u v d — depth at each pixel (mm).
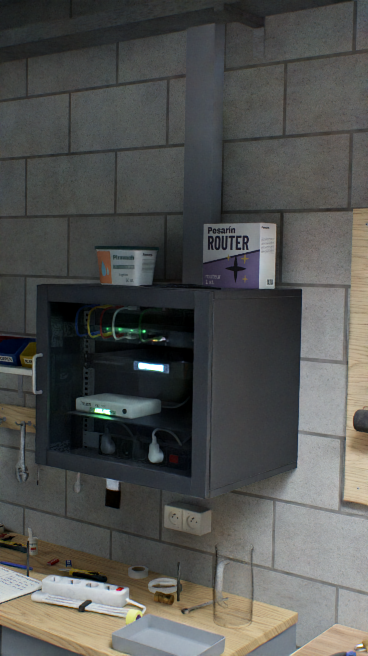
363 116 2269
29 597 2516
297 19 2369
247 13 2358
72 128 2870
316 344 2377
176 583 2611
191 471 2099
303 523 2424
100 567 2774
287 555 2458
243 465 2202
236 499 2552
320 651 2198
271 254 2310
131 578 2683
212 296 2056
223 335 2099
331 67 2316
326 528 2382
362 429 2217
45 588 2528
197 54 2506
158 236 2680
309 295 2383
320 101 2339
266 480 2489
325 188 2341
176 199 2634
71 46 2766
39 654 2343
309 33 2350
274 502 2476
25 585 2581
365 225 2257
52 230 2943
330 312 2348
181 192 2622
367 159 2267
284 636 2399
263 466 2280
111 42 2707
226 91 2513
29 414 3020
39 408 2395
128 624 2242
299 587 2440
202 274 2528
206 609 2452
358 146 2280
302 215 2385
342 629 2334
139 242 2725
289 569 2456
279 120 2415
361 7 2259
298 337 2391
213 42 2472
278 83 2412
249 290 2181
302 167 2379
